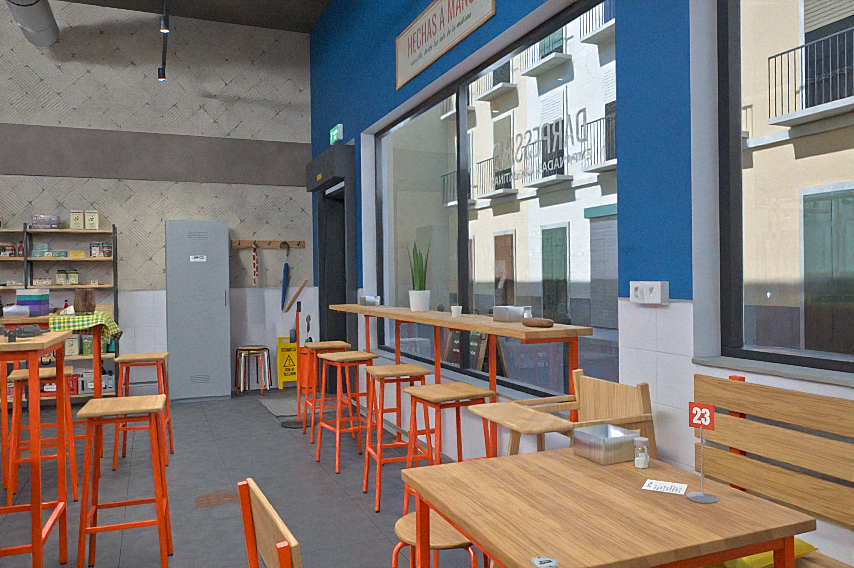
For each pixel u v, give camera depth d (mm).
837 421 1775
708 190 2339
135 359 4377
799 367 2039
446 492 1587
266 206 7516
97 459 2849
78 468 4398
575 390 2652
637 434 1841
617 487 1606
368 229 5936
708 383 2185
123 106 6936
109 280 6887
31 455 2411
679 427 2380
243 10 7010
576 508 1466
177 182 7145
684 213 2341
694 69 2313
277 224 7565
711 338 2346
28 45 6598
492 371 3575
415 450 3876
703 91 2330
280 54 7575
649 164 2501
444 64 4215
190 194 7197
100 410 2611
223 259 6833
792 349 10546
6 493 3897
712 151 2347
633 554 1221
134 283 6980
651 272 2501
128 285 6957
